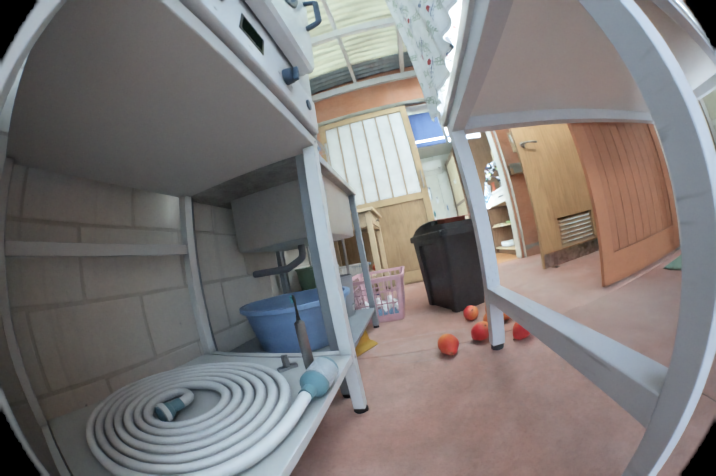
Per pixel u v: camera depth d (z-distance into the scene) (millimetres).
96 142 251
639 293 531
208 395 366
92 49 98
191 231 673
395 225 2559
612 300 621
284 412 299
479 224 714
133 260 524
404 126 2569
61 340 220
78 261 332
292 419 273
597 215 769
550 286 1120
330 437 441
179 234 741
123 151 323
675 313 272
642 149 676
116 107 215
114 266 451
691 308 50
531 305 439
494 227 3251
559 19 249
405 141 2570
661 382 69
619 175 735
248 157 557
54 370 163
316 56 2144
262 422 270
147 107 257
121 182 425
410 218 2533
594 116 613
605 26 75
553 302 890
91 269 370
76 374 227
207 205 915
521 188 2336
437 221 1320
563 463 176
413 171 2545
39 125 106
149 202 615
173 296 657
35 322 153
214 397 360
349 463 347
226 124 394
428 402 521
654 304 400
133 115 254
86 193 370
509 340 720
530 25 293
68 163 238
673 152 63
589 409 255
